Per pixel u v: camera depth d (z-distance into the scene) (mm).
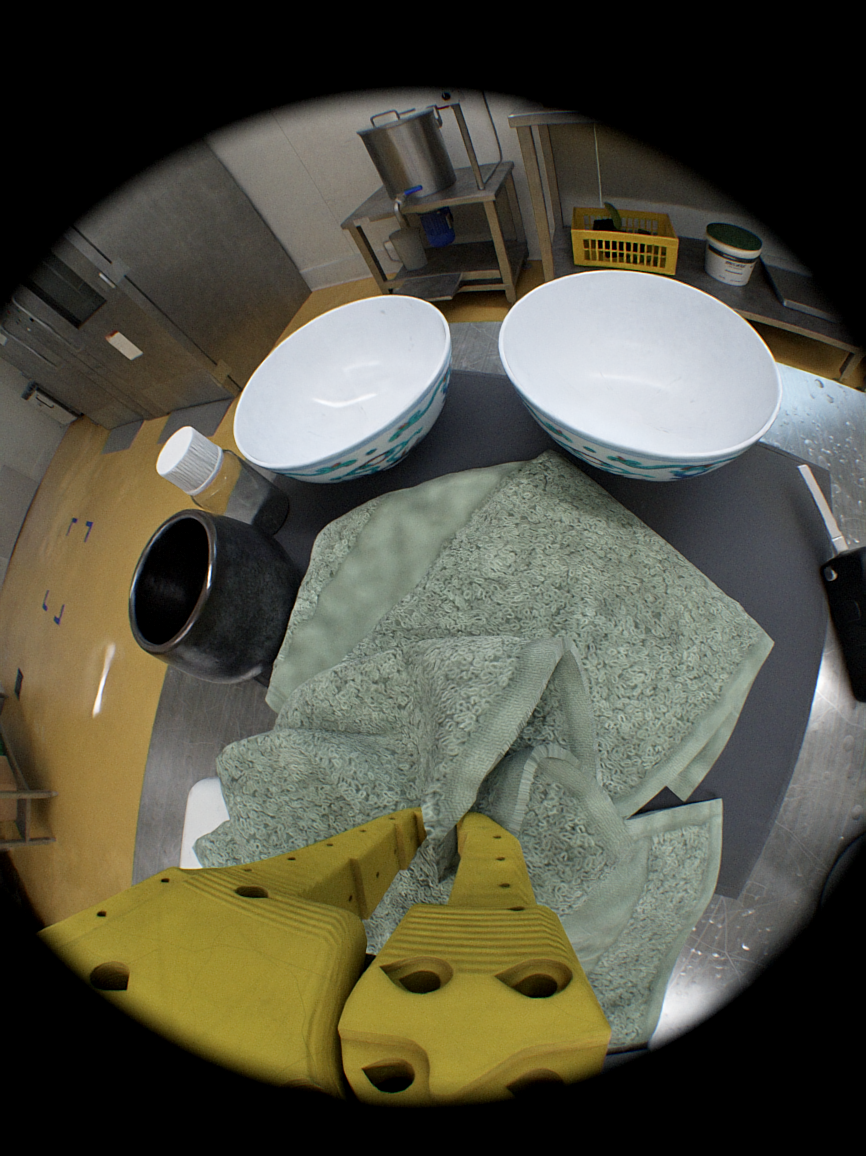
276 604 170
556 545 144
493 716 89
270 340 1867
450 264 1396
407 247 1595
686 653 121
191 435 156
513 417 195
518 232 1266
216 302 1451
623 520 144
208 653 151
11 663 2364
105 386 1817
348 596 173
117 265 917
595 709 119
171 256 1113
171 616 190
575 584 133
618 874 98
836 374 816
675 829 108
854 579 97
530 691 90
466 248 1413
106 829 1369
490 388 206
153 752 222
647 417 159
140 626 157
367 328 194
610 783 110
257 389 192
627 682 118
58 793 1604
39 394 2649
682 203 856
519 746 116
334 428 218
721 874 104
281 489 236
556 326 157
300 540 218
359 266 1785
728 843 107
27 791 1404
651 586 130
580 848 91
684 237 976
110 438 2497
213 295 1417
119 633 1655
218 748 204
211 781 175
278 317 1851
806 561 124
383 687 130
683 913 97
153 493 1882
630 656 120
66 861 1451
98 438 2695
